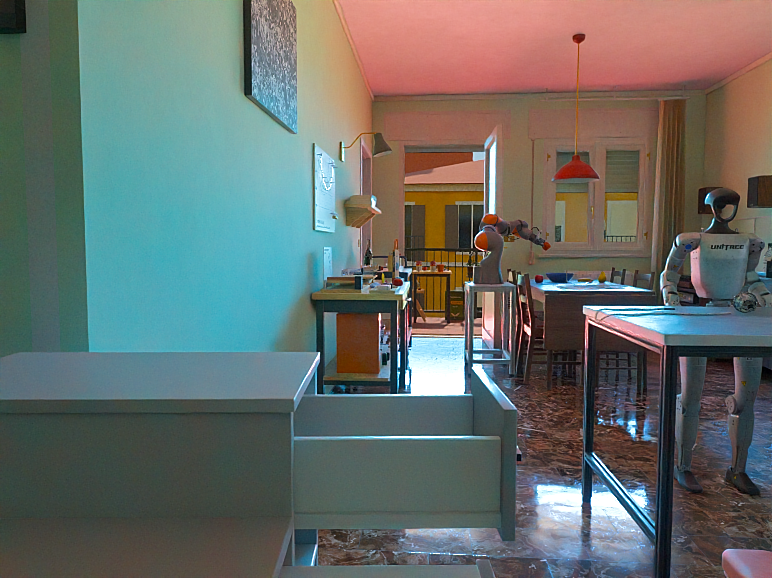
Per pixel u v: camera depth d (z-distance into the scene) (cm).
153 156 135.8
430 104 634.5
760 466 268.4
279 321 250.9
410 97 633.1
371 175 626.4
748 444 244.8
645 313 197.9
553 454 283.5
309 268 312.6
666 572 159.4
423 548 194.8
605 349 397.5
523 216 633.9
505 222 512.3
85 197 109.1
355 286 313.8
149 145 133.8
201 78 163.9
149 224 134.1
